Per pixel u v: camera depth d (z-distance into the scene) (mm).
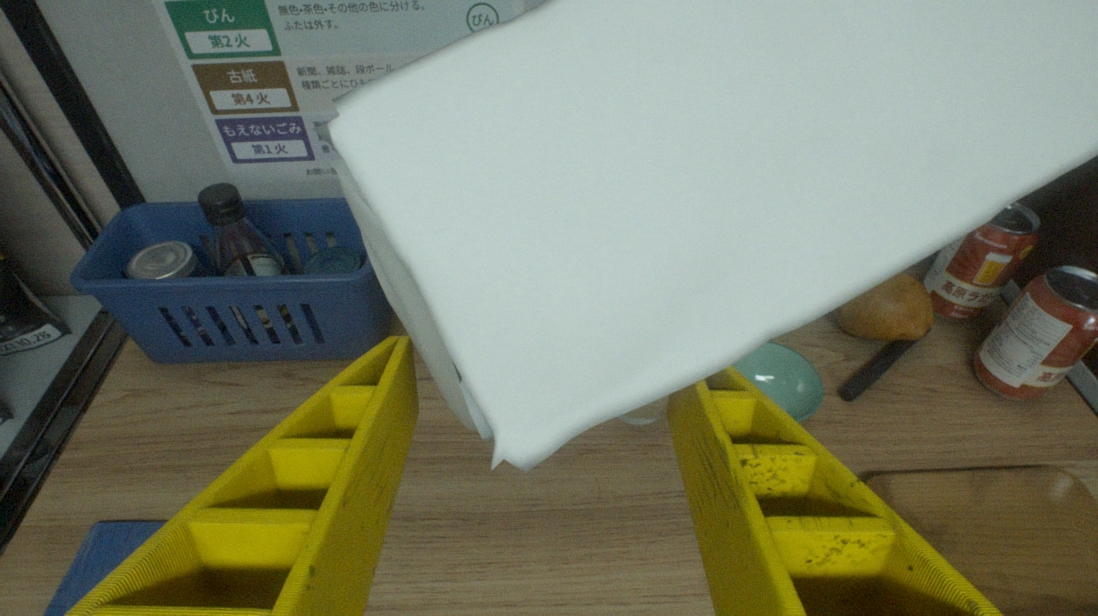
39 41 491
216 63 518
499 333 84
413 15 496
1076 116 96
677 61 88
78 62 513
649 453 526
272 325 557
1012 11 95
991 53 94
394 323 636
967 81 92
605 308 84
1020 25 95
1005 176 93
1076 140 96
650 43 88
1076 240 599
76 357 812
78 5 481
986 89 93
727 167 88
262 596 91
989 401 563
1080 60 96
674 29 89
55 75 512
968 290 596
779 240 89
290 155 583
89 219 624
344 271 568
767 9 91
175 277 552
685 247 86
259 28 499
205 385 579
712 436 103
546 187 85
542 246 84
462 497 497
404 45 513
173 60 515
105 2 480
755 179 89
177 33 499
